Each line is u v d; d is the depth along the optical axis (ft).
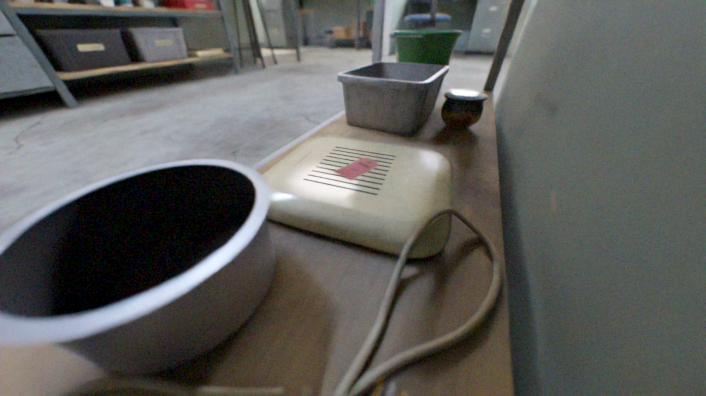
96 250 0.773
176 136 3.370
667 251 0.463
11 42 3.657
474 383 0.621
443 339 0.683
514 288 1.107
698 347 0.374
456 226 1.098
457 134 1.996
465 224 1.059
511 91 2.643
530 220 1.146
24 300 0.548
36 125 3.737
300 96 5.179
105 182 0.777
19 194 2.237
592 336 0.584
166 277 0.865
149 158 2.826
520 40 3.043
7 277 0.537
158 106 4.574
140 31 5.175
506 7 10.009
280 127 3.654
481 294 0.824
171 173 0.875
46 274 0.630
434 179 1.190
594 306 0.605
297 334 0.719
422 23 8.552
